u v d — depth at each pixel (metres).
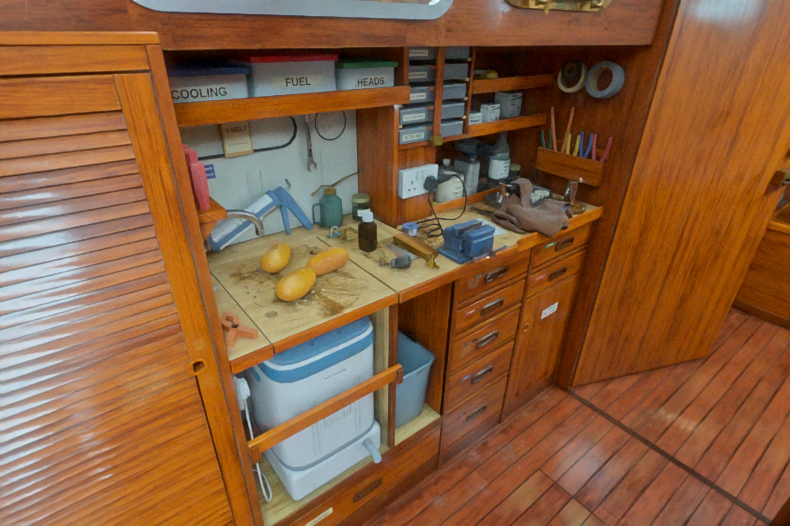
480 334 1.504
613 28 1.253
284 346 0.952
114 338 0.732
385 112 1.318
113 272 0.689
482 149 1.705
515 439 1.836
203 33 0.677
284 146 1.309
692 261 1.918
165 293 0.752
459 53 1.360
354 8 0.804
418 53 1.266
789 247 2.445
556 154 1.727
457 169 1.706
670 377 2.183
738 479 1.695
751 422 1.944
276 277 1.180
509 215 1.501
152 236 0.703
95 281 0.681
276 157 1.325
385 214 1.474
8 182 0.571
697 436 1.870
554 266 1.650
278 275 1.189
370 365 1.234
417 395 1.494
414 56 1.262
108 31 0.591
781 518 1.503
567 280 1.769
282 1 0.724
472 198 1.684
